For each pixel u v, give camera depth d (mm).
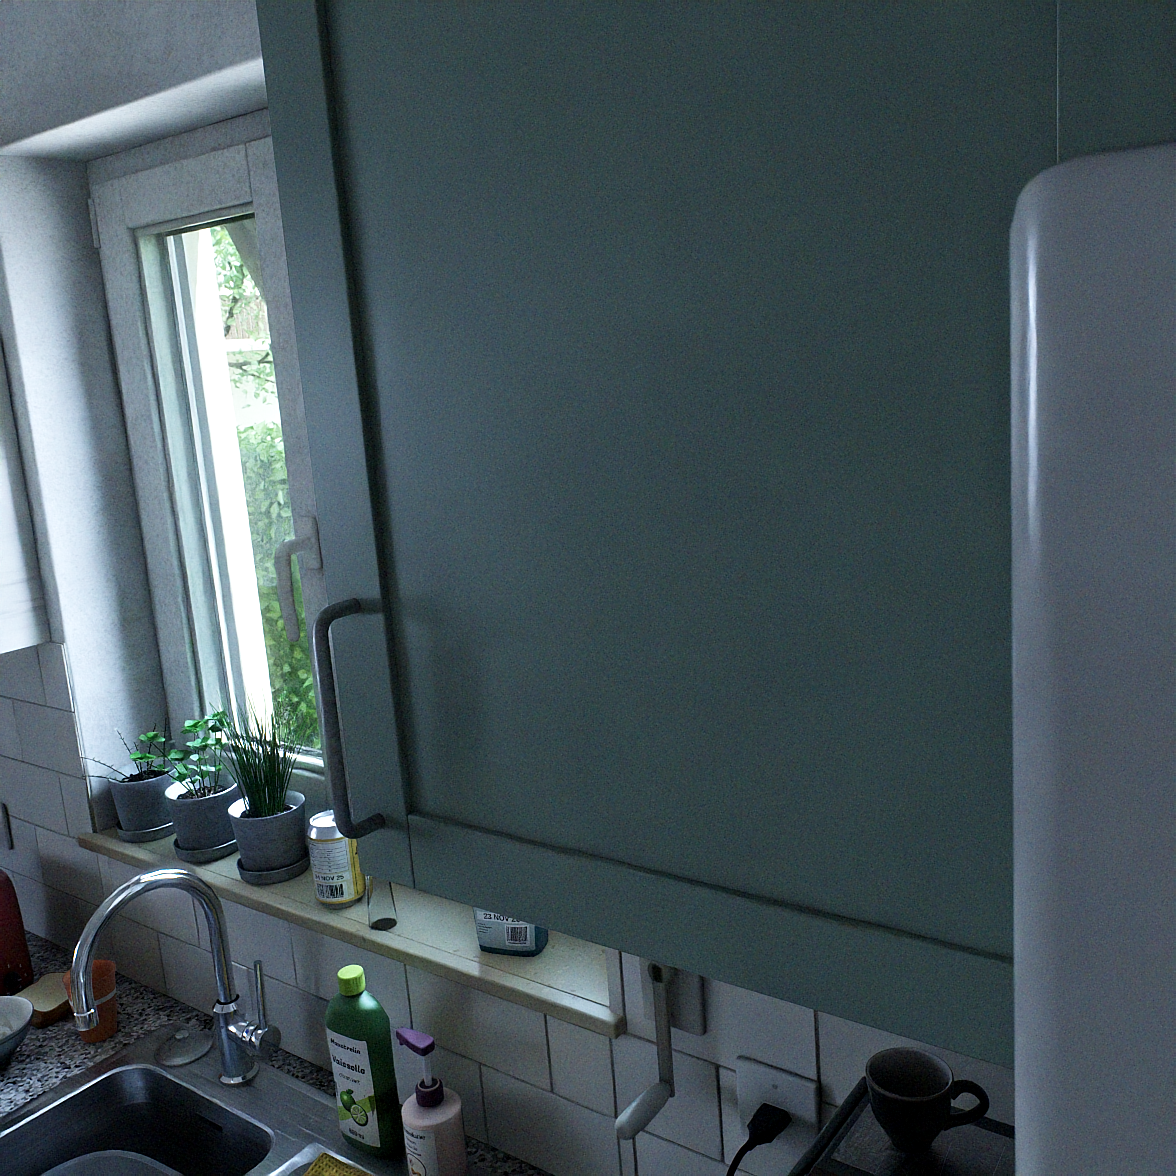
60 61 1473
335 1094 1495
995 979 569
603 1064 1230
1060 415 197
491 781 765
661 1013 1131
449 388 719
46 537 1726
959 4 498
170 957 1738
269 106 756
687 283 604
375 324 747
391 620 793
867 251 543
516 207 661
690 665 651
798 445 584
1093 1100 217
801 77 546
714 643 638
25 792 1920
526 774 745
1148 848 202
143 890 1405
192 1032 1648
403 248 719
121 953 1829
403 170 707
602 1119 1247
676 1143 1193
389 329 740
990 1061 580
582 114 622
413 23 679
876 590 574
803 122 549
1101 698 202
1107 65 462
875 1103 823
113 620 1816
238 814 1607
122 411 1810
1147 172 184
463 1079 1376
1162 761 198
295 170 753
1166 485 189
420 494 753
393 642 795
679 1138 1184
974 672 552
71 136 1560
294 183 756
